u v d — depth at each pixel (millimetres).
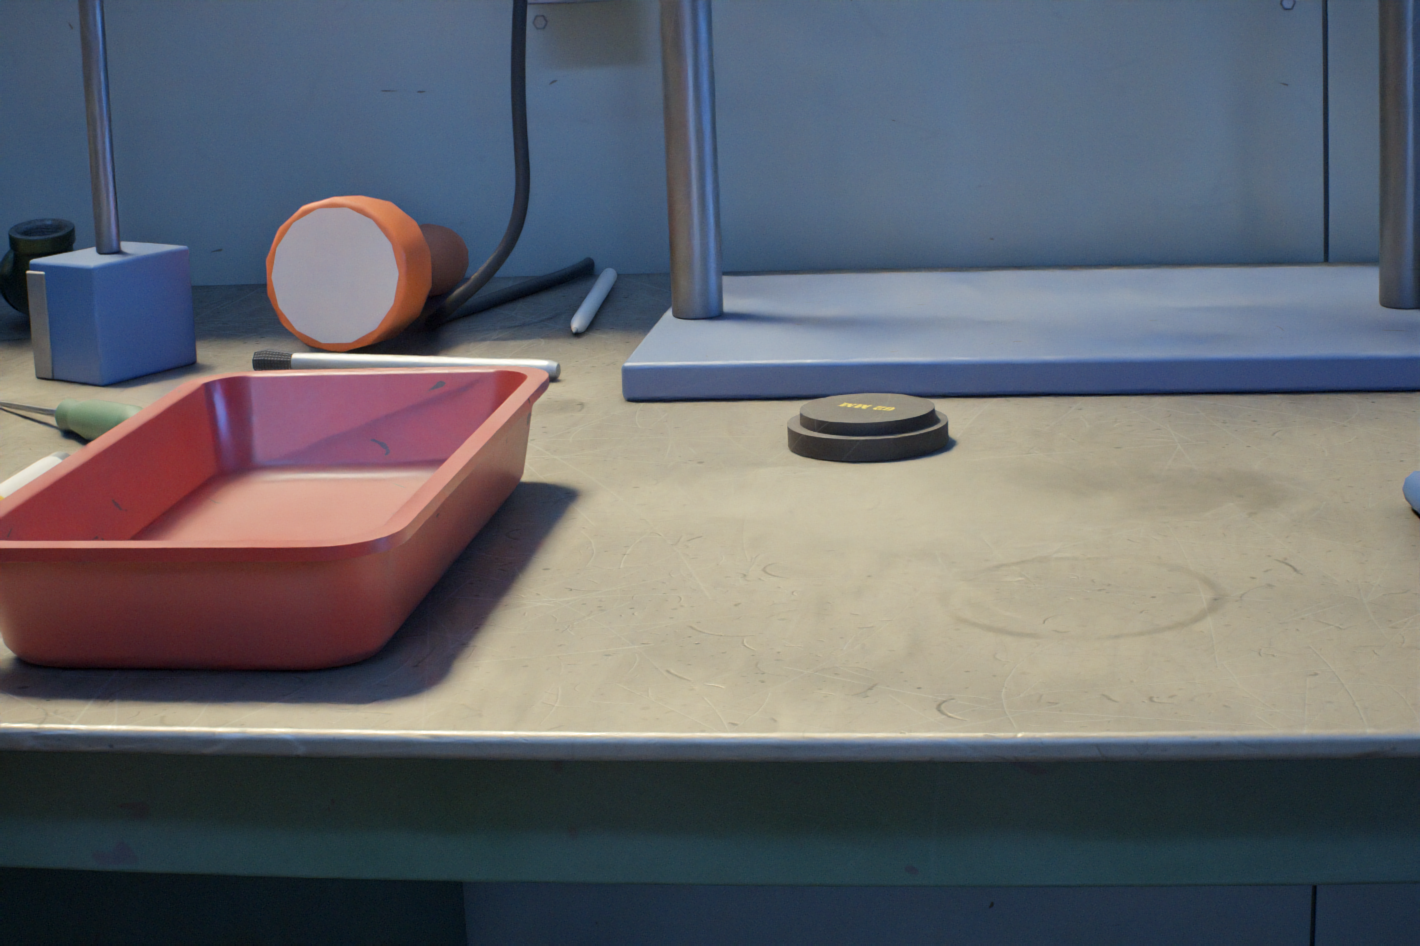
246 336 1260
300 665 718
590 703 685
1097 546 815
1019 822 693
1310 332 1066
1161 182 1350
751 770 700
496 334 1232
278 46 1397
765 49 1362
